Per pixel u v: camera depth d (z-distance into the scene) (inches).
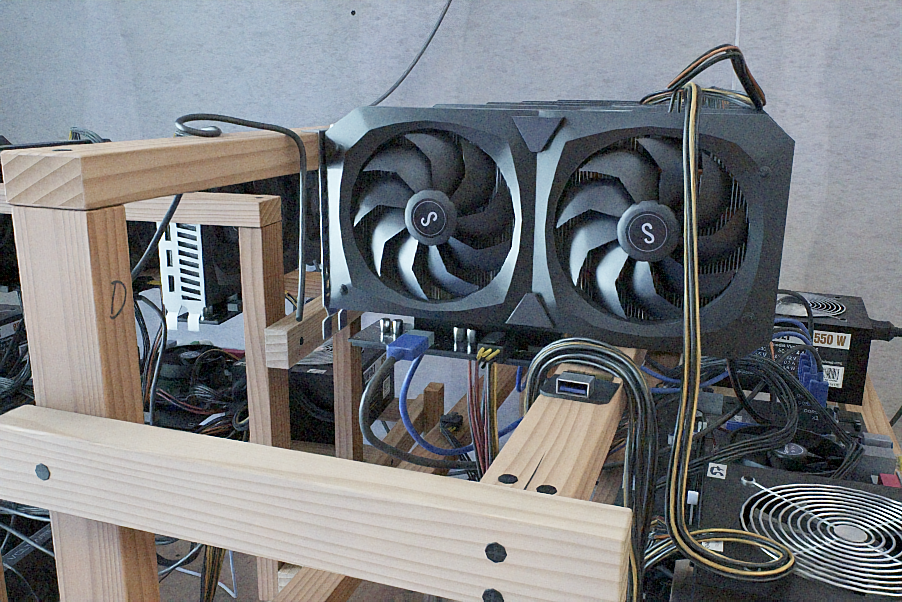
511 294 16.82
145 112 64.65
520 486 10.61
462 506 9.76
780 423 31.72
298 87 60.53
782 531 17.83
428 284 18.10
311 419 37.46
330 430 37.37
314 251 35.49
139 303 69.25
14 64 66.99
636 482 14.43
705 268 16.07
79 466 11.60
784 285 54.28
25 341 46.33
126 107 65.02
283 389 26.79
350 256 17.85
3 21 66.30
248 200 24.41
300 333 25.86
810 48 50.48
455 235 17.47
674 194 15.48
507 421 62.31
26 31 65.92
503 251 16.82
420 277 18.01
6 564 34.14
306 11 58.95
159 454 11.06
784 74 51.24
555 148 15.82
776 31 50.78
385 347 18.09
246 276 24.97
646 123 15.15
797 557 16.82
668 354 40.92
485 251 16.90
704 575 16.33
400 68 58.03
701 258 15.68
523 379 46.92
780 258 15.03
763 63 51.42
